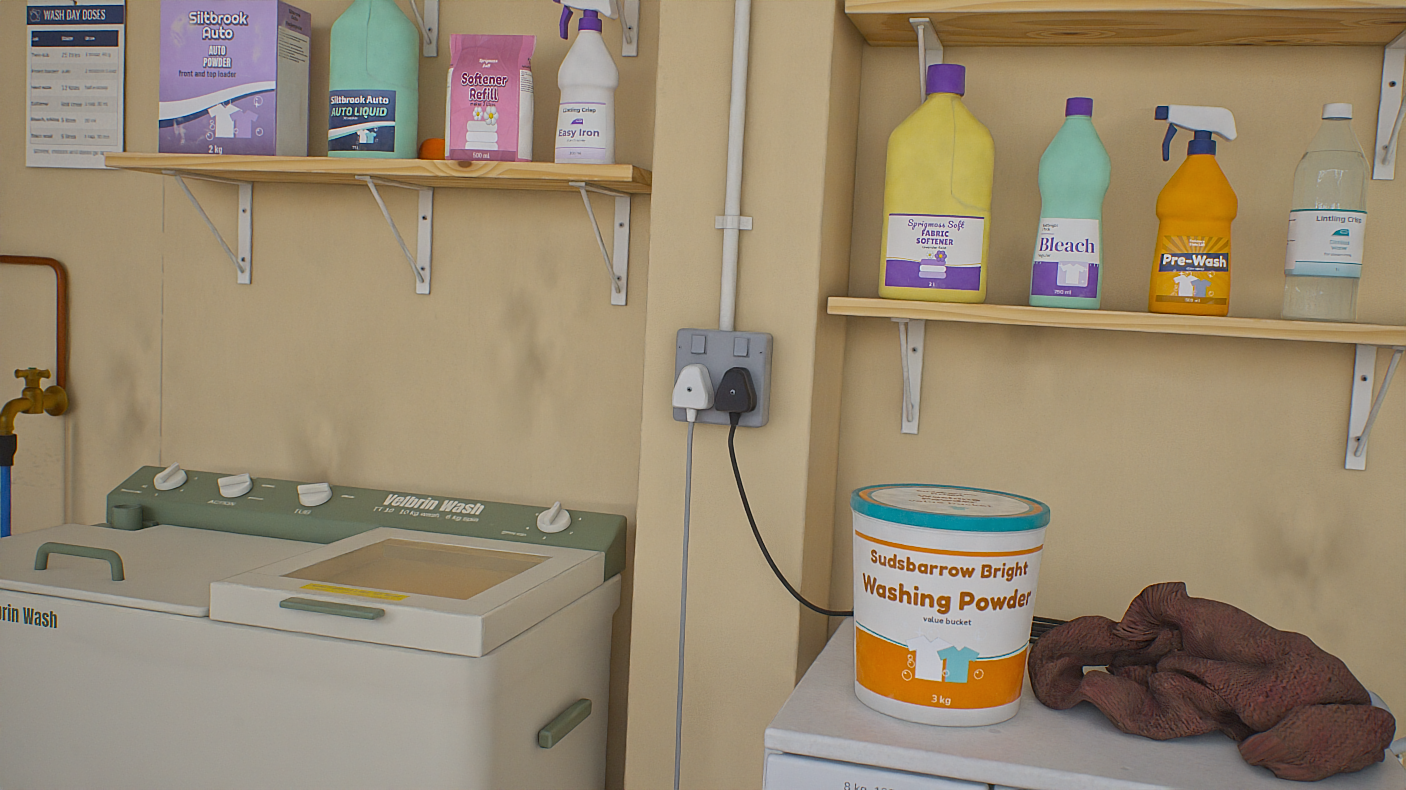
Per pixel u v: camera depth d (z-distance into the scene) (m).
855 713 1.279
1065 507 1.747
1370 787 1.148
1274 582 1.679
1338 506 1.651
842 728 1.233
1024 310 1.530
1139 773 1.154
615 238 1.894
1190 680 1.280
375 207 2.008
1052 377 1.739
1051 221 1.593
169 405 2.141
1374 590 1.646
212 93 1.886
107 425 2.179
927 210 1.614
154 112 2.109
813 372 1.599
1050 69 1.712
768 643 1.639
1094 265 1.580
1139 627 1.385
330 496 1.899
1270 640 1.263
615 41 1.878
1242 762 1.195
